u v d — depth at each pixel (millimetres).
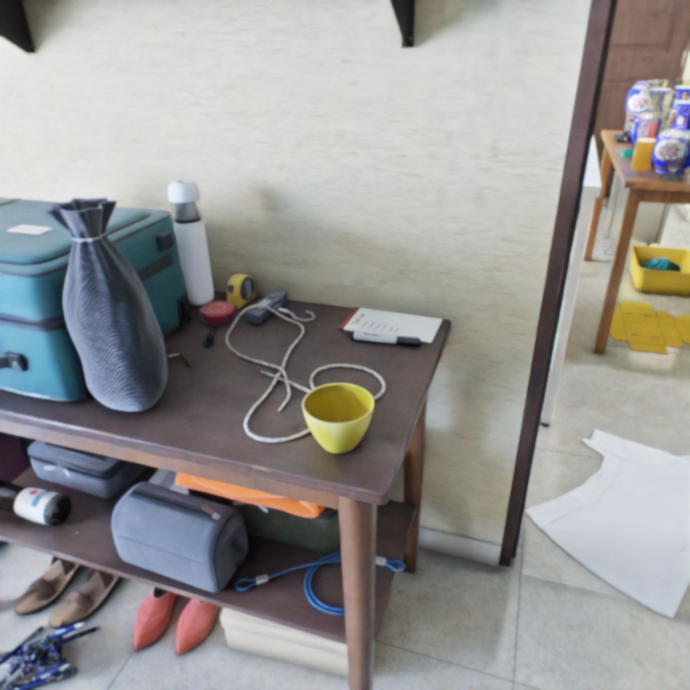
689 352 2460
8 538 1276
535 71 946
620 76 4353
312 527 1188
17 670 1259
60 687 1236
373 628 978
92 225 763
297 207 1201
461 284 1164
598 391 2209
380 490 736
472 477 1388
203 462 813
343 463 784
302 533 1207
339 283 1254
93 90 1226
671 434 1965
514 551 1504
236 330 1149
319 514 1134
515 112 984
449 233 1122
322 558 1201
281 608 1104
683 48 4151
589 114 951
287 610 1100
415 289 1202
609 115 4498
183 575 1134
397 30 984
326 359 1038
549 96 957
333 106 1079
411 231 1145
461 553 1510
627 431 1985
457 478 1404
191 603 1365
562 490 1736
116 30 1146
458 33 956
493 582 1450
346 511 816
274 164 1172
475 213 1087
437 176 1078
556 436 1968
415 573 1479
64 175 1356
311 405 819
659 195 2115
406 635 1327
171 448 823
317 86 1071
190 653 1299
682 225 4052
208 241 1313
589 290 3070
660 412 2079
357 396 830
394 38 991
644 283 2992
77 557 1224
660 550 1523
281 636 1227
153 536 1121
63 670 1270
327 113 1089
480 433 1320
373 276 1219
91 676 1256
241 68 1101
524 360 1198
